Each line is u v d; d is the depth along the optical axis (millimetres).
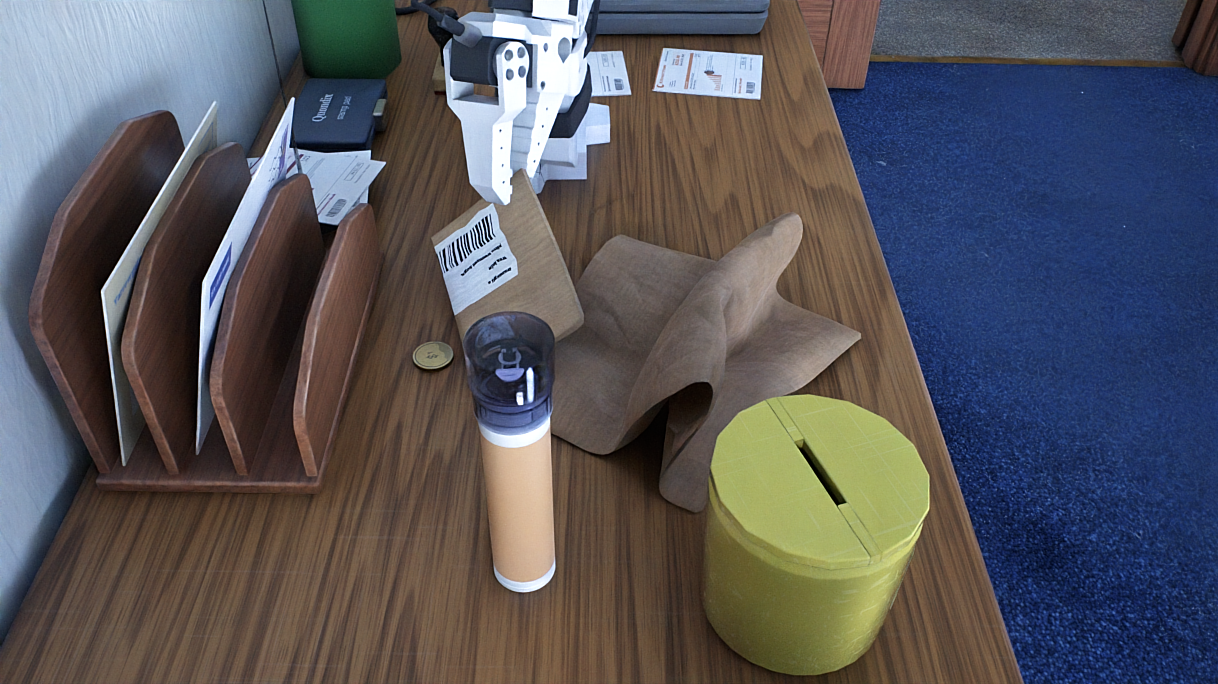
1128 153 2271
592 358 563
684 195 690
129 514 481
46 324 430
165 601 446
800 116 773
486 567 462
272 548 468
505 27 530
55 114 490
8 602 454
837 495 389
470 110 548
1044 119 2381
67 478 505
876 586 381
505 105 532
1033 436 1617
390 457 511
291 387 536
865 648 423
